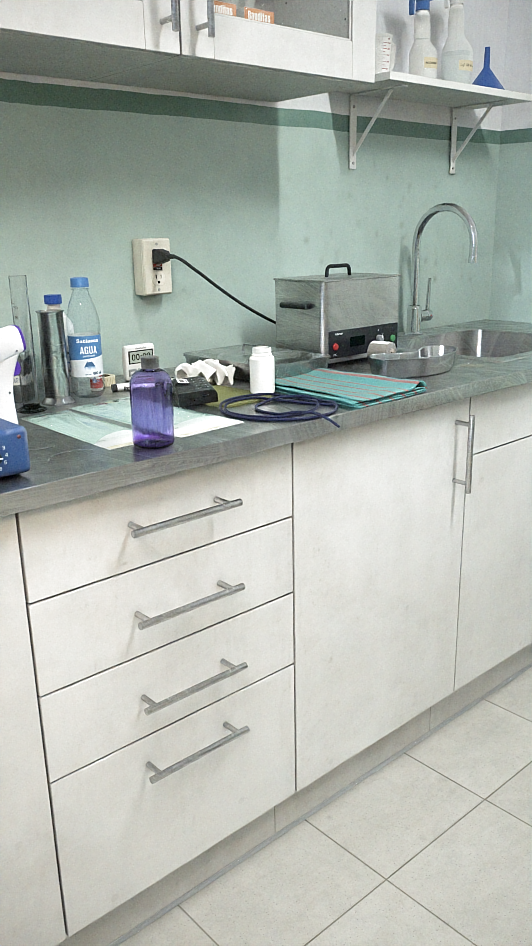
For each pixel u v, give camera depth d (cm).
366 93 204.4
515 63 244.4
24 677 111.5
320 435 135.5
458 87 204.1
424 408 153.2
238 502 125.6
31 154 155.5
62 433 128.1
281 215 200.3
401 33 214.9
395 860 161.0
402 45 216.1
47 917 123.1
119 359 178.0
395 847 164.4
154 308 181.3
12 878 117.2
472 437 165.7
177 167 177.6
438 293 249.0
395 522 161.4
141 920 146.1
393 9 211.2
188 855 141.3
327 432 136.4
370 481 153.3
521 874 156.9
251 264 197.2
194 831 141.0
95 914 129.6
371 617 162.7
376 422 150.8
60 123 158.0
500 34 242.6
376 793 180.1
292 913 149.1
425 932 144.5
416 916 147.9
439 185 238.5
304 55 154.0
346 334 183.4
